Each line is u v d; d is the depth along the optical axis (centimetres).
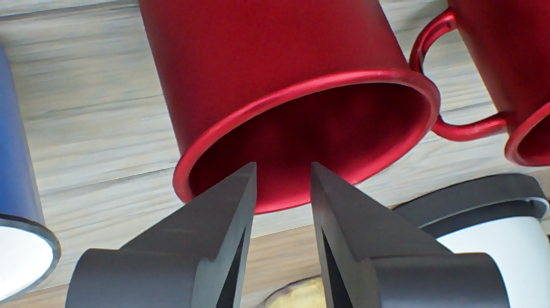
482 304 11.5
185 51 23.0
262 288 68.2
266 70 21.2
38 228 23.1
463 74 41.3
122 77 31.7
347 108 28.4
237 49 21.8
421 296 11.5
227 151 27.9
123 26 28.7
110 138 35.9
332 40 21.6
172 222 15.0
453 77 41.3
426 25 32.9
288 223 54.6
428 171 53.6
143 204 43.8
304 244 60.2
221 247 14.1
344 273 14.5
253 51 21.6
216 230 14.7
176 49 23.4
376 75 20.9
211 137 21.2
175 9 23.5
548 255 59.5
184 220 15.1
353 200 16.1
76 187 40.0
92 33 28.5
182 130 23.2
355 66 21.3
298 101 29.4
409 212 57.9
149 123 35.7
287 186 28.2
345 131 28.3
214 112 21.8
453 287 11.6
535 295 56.4
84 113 33.3
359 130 27.9
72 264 48.8
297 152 28.7
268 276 65.3
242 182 17.2
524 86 28.6
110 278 11.7
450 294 11.5
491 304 11.5
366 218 15.2
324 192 16.6
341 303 16.0
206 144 21.4
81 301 11.6
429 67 39.4
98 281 11.7
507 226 58.1
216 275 13.7
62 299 54.2
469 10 30.9
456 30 36.8
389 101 26.7
